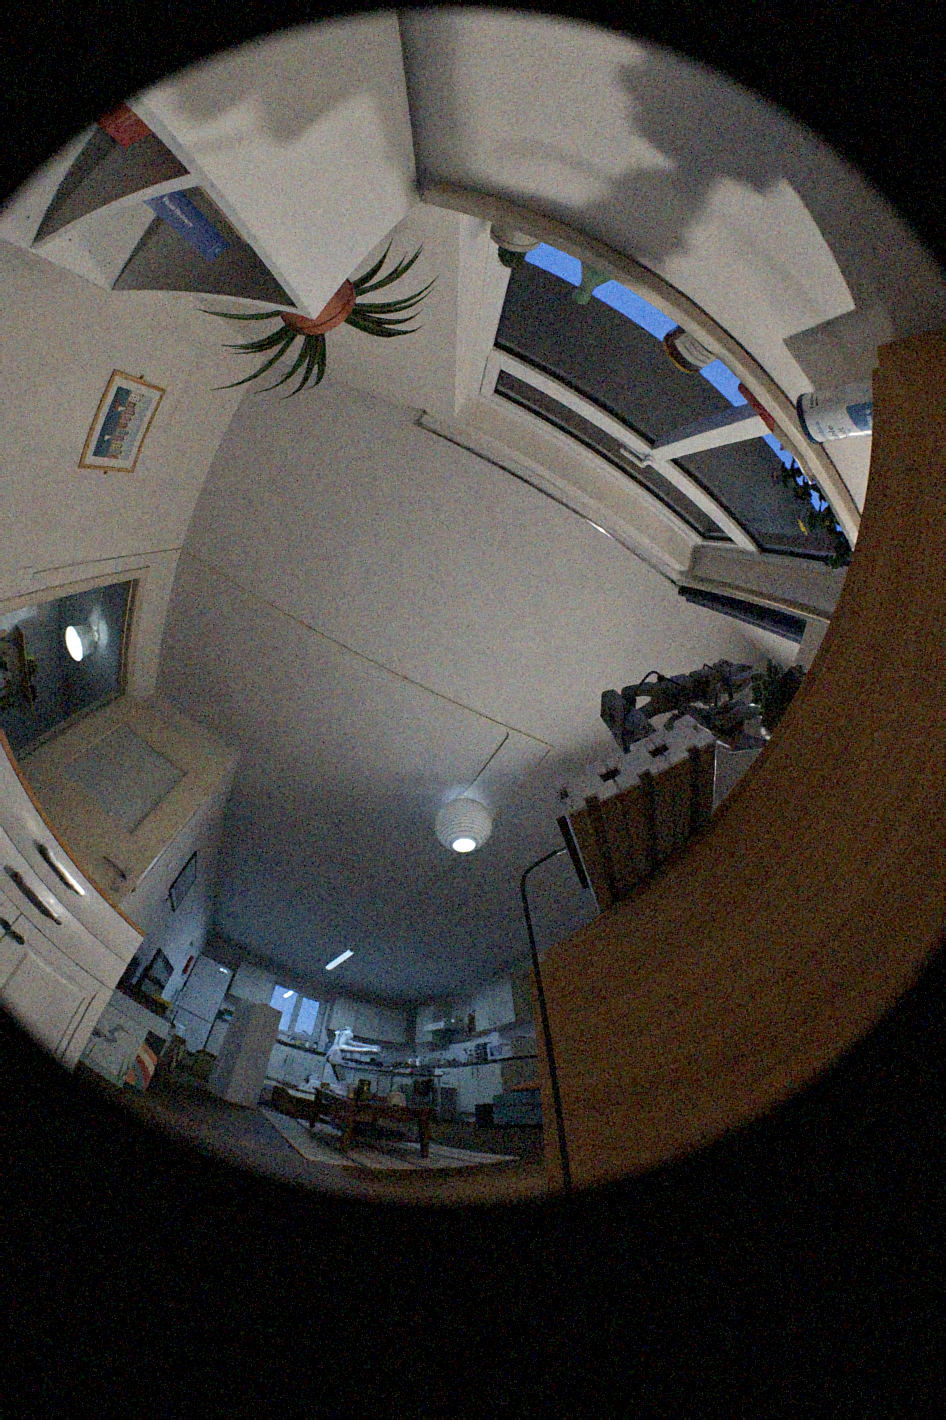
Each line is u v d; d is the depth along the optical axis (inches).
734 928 3.89
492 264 19.71
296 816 84.95
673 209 5.50
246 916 105.28
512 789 81.19
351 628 72.08
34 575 27.16
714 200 3.75
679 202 4.94
